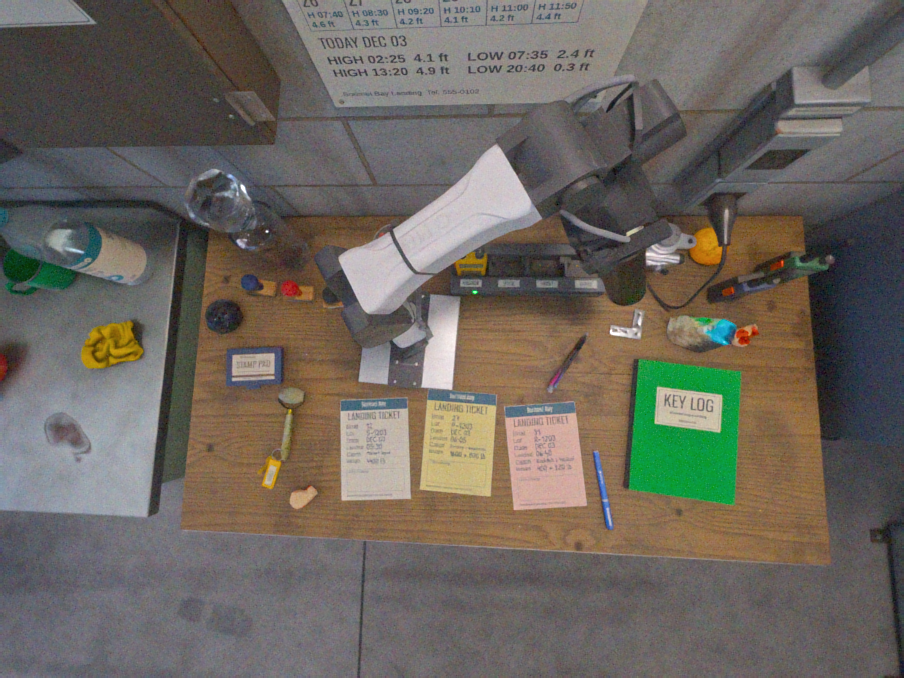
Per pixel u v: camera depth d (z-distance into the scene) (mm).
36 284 890
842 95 456
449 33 429
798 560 778
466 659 1600
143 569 1727
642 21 413
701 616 1563
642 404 814
